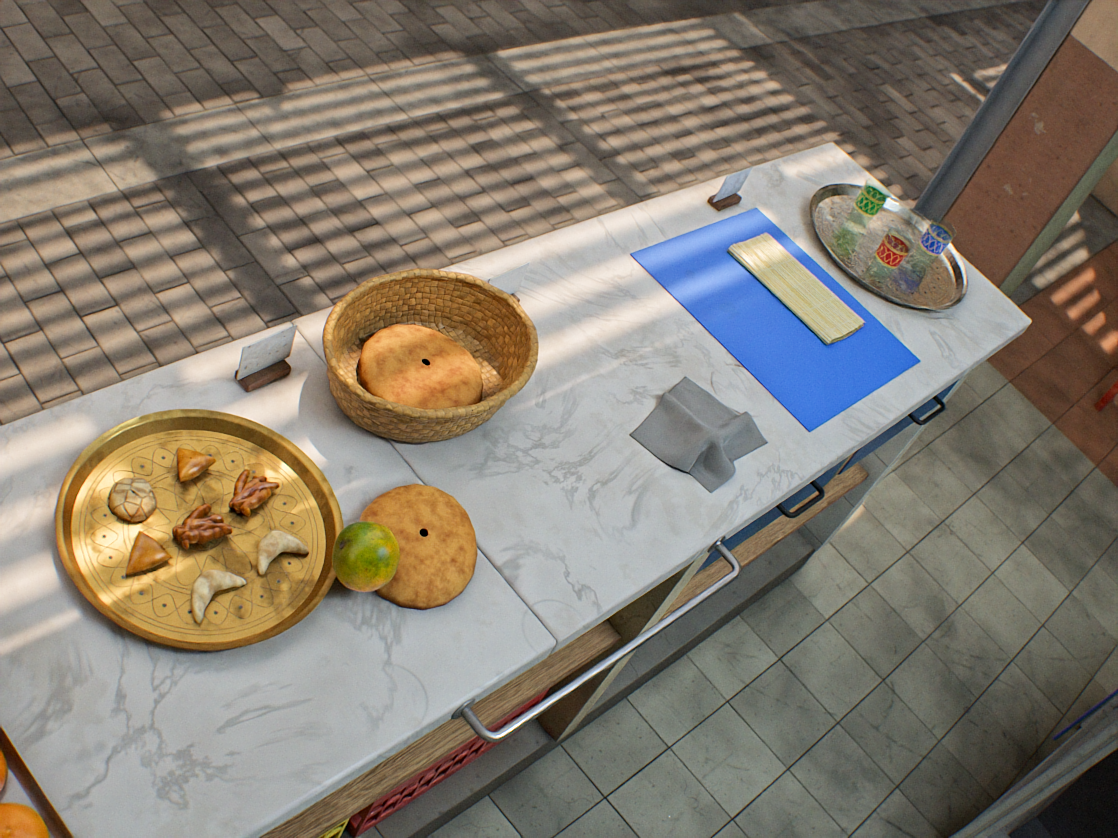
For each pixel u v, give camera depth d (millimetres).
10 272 2644
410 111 3601
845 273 2078
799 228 2126
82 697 1119
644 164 3820
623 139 3882
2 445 1278
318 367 1519
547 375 1648
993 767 2619
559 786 2248
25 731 1074
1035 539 3222
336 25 3798
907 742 2591
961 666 2803
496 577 1391
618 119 3959
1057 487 3421
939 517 3145
